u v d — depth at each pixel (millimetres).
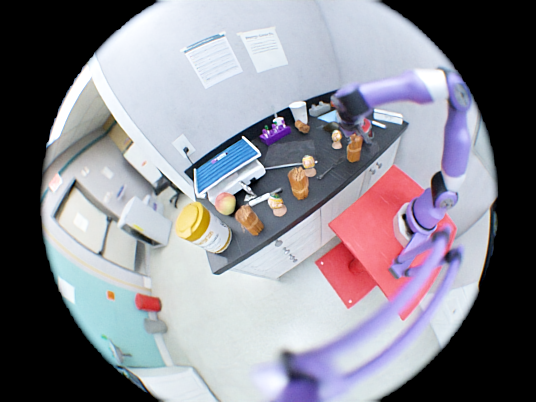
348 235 377
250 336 862
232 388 418
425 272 59
